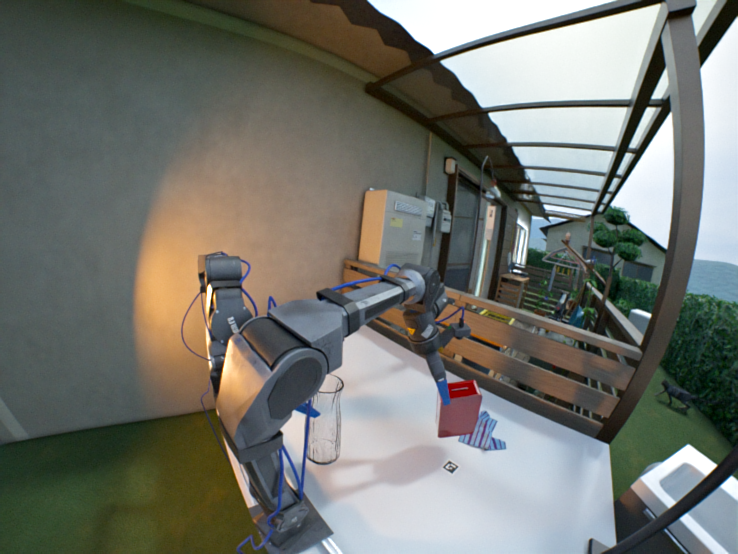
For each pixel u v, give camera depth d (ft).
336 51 3.550
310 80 3.621
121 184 1.938
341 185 4.975
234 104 2.860
